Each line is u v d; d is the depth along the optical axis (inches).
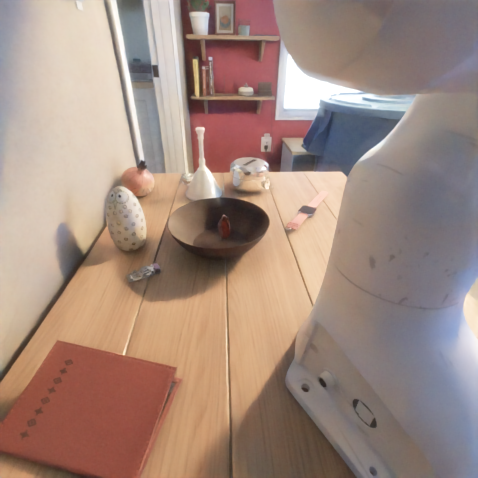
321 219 23.65
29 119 14.61
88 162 20.83
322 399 10.84
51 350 11.75
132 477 8.92
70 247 18.14
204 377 11.92
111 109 25.40
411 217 6.95
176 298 15.78
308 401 10.77
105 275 17.33
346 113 49.41
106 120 24.25
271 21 76.07
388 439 8.80
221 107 86.72
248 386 11.62
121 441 9.54
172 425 10.37
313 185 29.88
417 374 8.23
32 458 9.42
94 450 9.43
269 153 95.36
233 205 22.25
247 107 87.19
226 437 10.07
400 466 8.66
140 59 73.68
